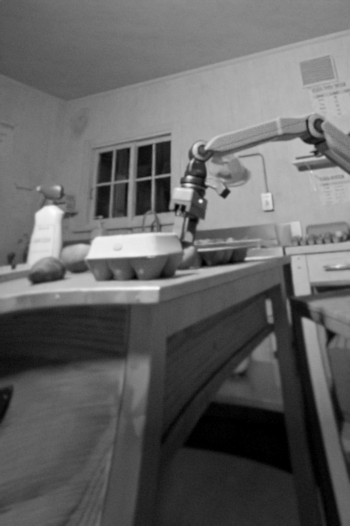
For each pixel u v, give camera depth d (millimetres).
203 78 3489
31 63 3211
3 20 2606
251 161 2968
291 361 947
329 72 2992
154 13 2658
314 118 1000
